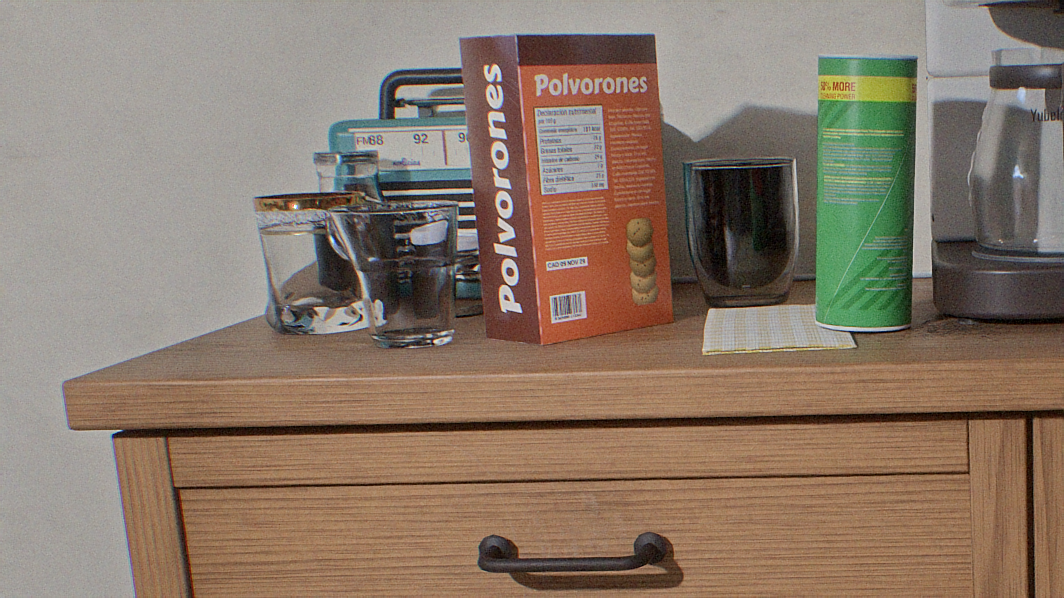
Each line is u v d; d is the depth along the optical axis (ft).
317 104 4.684
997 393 3.323
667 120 4.659
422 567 3.554
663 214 3.882
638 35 3.754
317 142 4.710
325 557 3.556
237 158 4.729
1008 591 3.495
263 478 3.496
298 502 3.528
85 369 4.896
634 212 3.813
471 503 3.515
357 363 3.498
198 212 4.771
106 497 4.990
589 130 3.681
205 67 4.671
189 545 3.561
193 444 3.484
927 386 3.325
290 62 4.659
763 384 3.336
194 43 4.656
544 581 3.551
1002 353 3.383
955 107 4.134
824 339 3.559
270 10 4.626
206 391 3.382
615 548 3.527
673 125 4.662
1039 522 3.456
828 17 4.576
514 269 3.662
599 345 3.643
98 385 3.388
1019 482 3.437
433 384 3.361
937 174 4.174
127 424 3.405
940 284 3.793
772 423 3.427
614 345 3.637
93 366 4.893
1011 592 3.495
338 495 3.521
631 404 3.356
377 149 4.319
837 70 3.554
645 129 3.806
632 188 3.799
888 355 3.400
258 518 3.540
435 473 3.480
